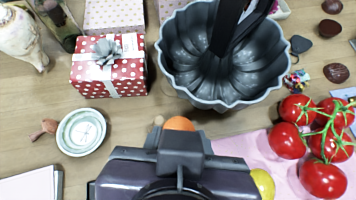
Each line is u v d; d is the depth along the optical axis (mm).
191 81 464
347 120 371
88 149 391
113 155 160
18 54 394
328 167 331
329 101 389
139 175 137
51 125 402
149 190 120
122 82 393
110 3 533
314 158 360
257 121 429
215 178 141
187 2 481
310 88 461
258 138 413
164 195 108
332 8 549
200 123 427
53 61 496
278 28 413
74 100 451
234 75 463
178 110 440
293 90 458
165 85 466
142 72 389
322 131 352
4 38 360
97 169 389
